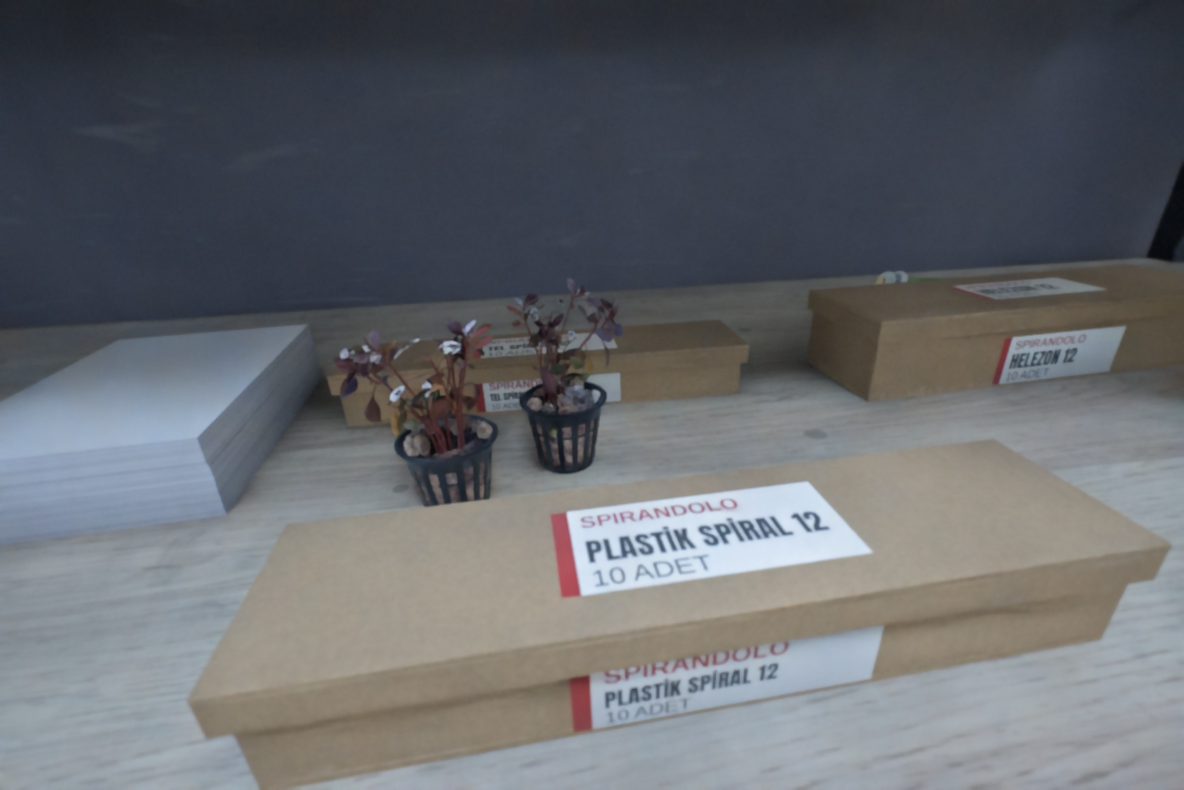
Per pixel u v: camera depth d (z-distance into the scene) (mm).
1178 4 743
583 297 726
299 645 162
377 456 362
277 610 175
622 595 176
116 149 655
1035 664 206
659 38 680
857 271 843
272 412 382
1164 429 362
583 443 328
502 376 397
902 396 416
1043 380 436
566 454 327
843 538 197
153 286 722
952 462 241
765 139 746
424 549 200
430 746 176
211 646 225
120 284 716
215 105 649
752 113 730
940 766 173
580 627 165
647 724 189
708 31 684
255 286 739
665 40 682
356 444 378
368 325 639
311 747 167
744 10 680
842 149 764
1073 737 180
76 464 281
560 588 179
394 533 208
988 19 720
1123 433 359
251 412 352
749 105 725
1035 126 786
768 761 176
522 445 369
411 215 727
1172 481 309
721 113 725
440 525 212
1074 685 197
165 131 654
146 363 396
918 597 179
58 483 283
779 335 560
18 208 667
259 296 744
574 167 729
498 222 745
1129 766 172
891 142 769
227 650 161
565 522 211
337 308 764
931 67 735
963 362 414
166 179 674
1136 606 229
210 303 740
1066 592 191
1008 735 182
